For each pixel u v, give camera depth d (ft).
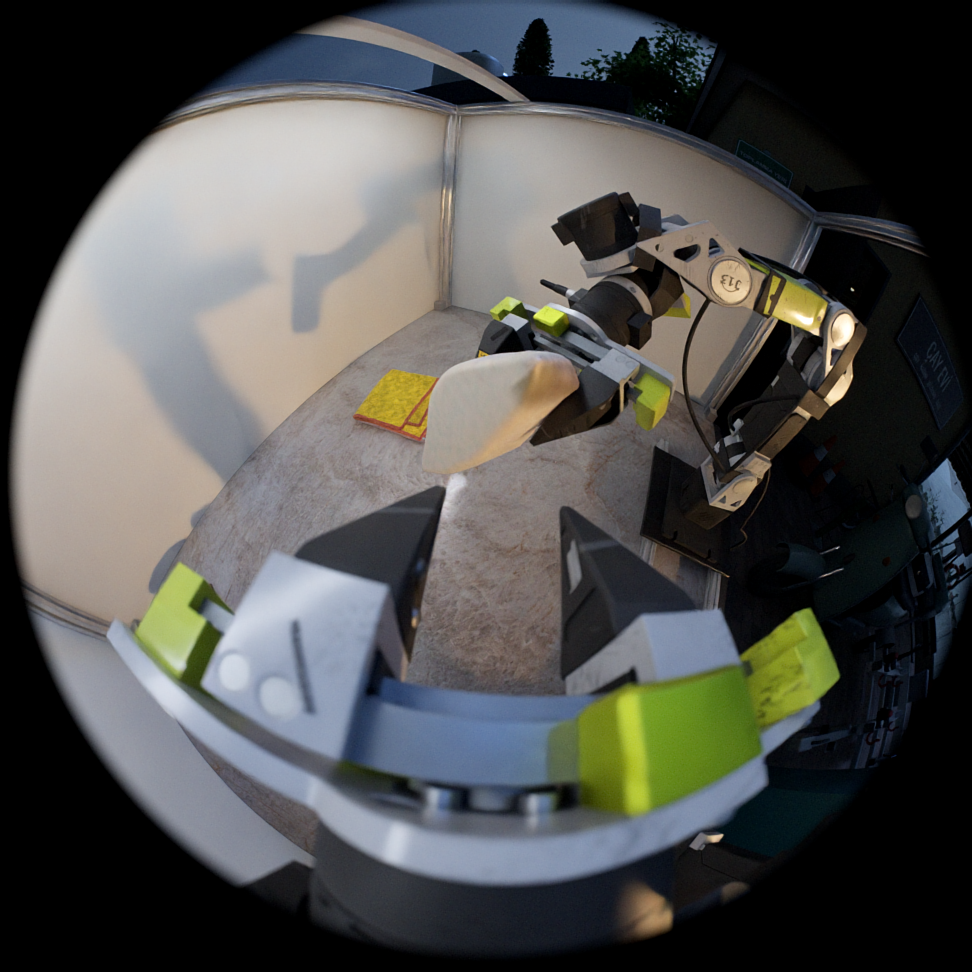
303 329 1.382
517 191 1.478
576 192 1.326
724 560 1.223
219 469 1.180
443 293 2.489
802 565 2.284
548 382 0.436
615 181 1.130
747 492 1.005
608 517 1.421
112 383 0.346
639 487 1.551
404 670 0.188
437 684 0.916
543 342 0.690
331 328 1.594
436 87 3.234
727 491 1.042
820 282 1.537
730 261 0.379
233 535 1.103
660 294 0.559
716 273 0.422
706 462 1.239
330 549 0.177
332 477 1.387
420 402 1.644
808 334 0.487
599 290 0.590
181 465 0.896
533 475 1.522
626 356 0.533
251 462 1.370
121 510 0.517
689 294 1.544
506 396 0.452
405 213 1.478
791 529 4.279
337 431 1.565
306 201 0.808
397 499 1.362
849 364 0.354
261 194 0.555
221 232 0.523
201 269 0.554
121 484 0.508
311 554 0.165
